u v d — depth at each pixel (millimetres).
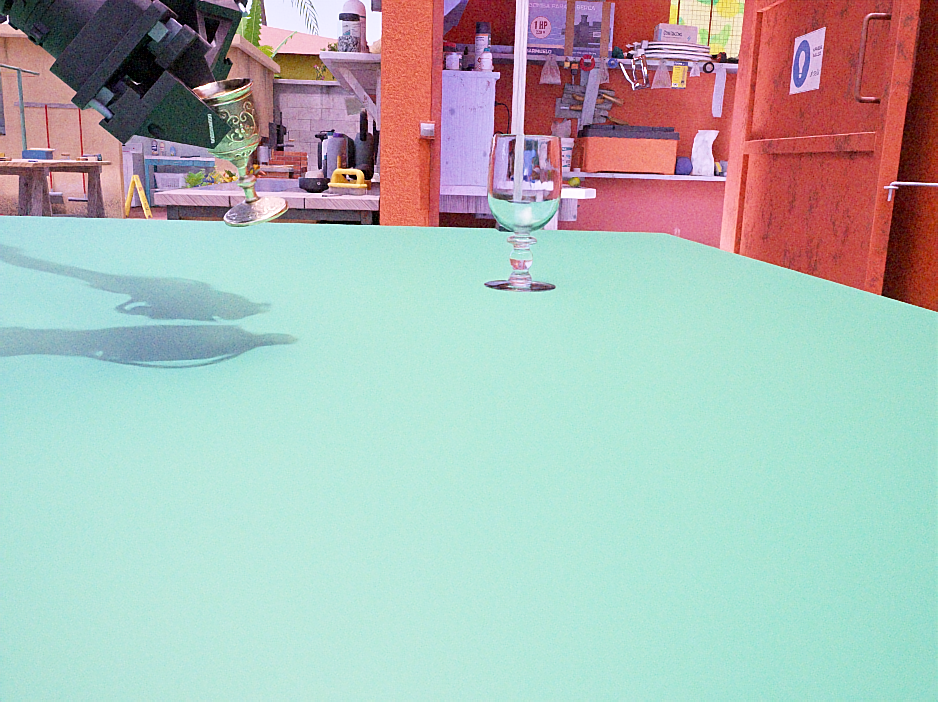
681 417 438
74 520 294
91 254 1030
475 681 210
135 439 378
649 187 5333
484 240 1377
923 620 246
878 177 1718
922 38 1847
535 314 721
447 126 3666
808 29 2155
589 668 217
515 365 538
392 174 2611
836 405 470
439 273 961
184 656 217
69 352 534
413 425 411
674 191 5352
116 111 460
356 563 269
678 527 304
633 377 518
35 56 11764
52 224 1412
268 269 948
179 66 528
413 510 311
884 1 1754
